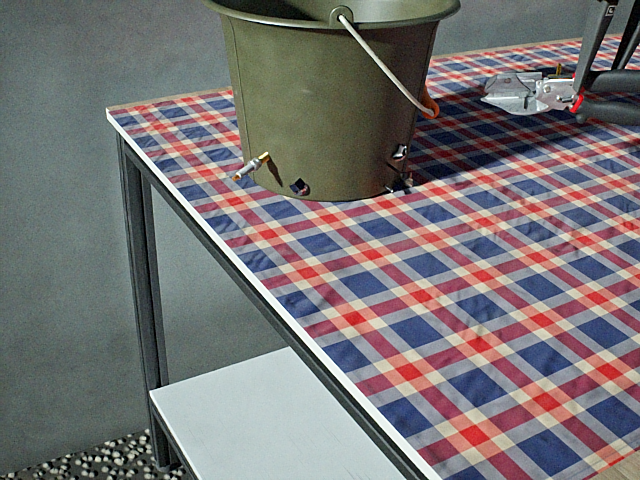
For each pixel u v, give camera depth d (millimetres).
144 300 1399
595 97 1371
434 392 672
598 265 863
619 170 1094
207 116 1223
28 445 1584
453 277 834
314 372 783
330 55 853
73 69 1291
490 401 663
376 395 667
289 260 855
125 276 1529
